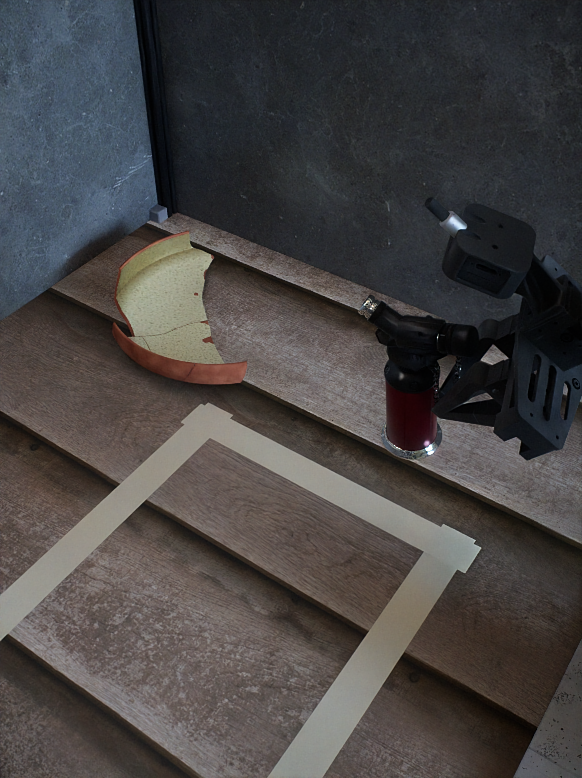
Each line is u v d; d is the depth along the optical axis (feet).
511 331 1.898
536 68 2.611
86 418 3.011
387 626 2.411
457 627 2.409
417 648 2.361
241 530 2.656
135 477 2.812
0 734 2.180
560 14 2.476
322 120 3.200
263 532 2.651
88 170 3.483
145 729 2.192
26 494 2.759
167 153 3.768
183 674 2.304
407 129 3.007
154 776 2.105
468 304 3.307
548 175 2.796
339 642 2.375
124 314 3.316
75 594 2.486
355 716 2.218
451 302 3.350
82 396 3.092
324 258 3.615
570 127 2.657
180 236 3.551
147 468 2.840
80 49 3.191
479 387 1.845
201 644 2.370
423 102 2.908
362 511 2.710
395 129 3.036
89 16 3.163
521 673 2.307
